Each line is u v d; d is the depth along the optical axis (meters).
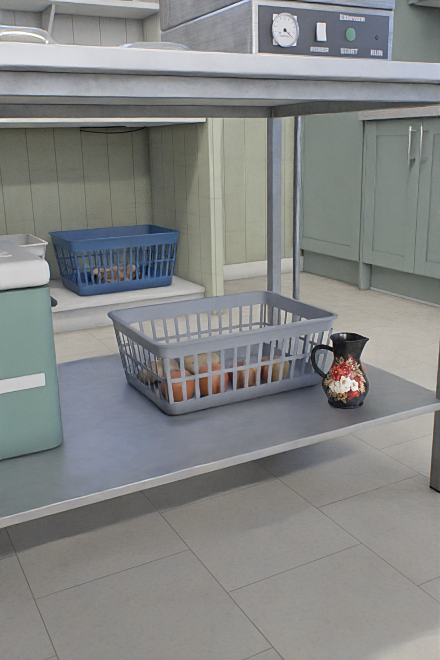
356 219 3.507
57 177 3.310
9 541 1.350
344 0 1.285
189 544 1.327
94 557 1.292
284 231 4.016
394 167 3.215
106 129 3.371
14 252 1.256
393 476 1.579
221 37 1.304
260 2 1.204
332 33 1.288
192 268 3.229
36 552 1.312
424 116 2.956
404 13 3.323
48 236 3.354
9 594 1.190
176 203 3.285
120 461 1.202
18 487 1.117
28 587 1.208
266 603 1.152
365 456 1.682
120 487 1.114
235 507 1.459
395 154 3.197
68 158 3.314
